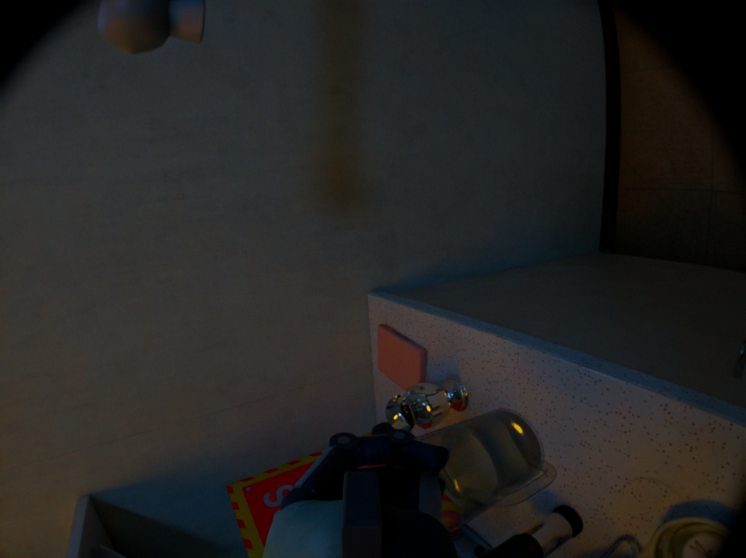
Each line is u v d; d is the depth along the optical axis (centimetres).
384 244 67.2
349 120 58.3
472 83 66.5
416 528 15.9
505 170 75.4
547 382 37.2
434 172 67.9
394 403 49.4
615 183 93.0
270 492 62.7
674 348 36.7
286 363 64.6
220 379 60.1
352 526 12.7
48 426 50.0
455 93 65.5
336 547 14.3
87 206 45.7
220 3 45.5
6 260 42.8
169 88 46.2
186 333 55.9
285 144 55.0
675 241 84.4
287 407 67.0
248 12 47.4
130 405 54.8
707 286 57.8
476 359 46.0
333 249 63.0
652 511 29.1
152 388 55.6
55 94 40.3
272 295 60.3
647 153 84.8
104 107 43.4
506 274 77.4
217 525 66.9
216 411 61.2
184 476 61.6
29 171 41.4
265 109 52.4
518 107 72.8
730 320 42.3
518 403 41.4
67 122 41.9
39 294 45.6
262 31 49.0
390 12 56.1
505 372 42.1
